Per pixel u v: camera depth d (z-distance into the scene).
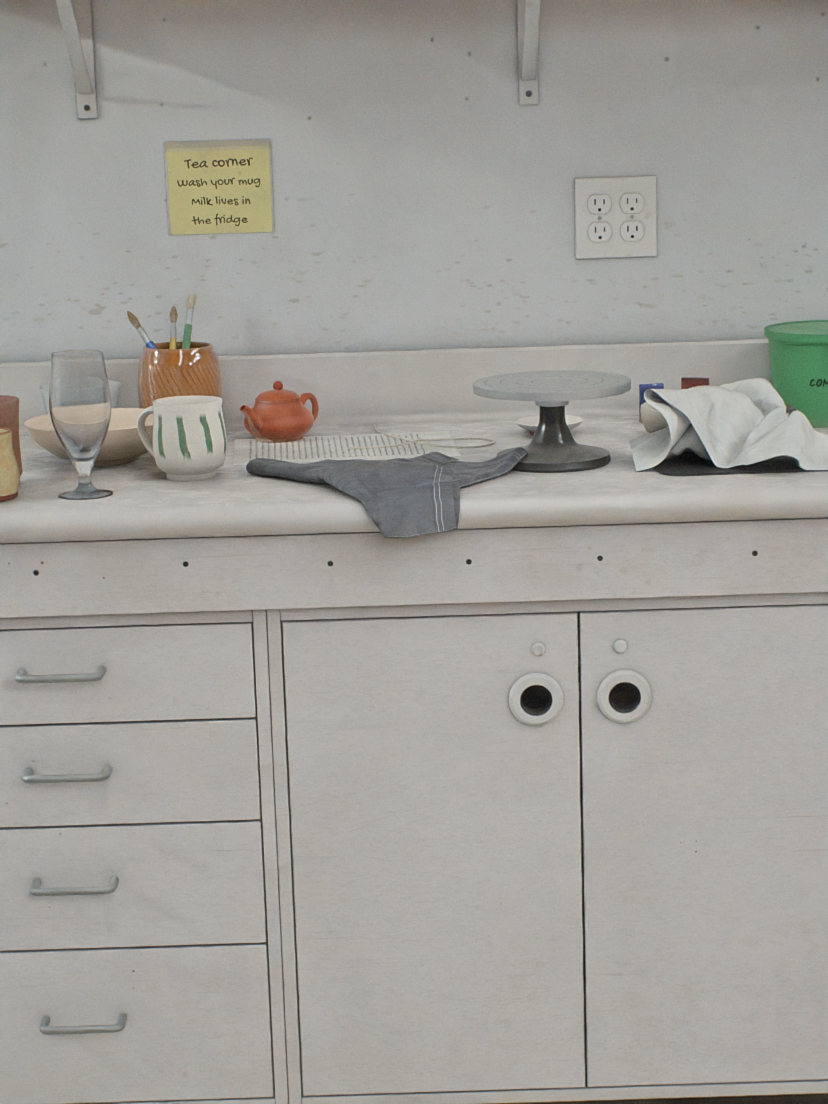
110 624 2.763
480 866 2.830
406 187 3.256
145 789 2.807
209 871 2.829
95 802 2.810
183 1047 2.878
